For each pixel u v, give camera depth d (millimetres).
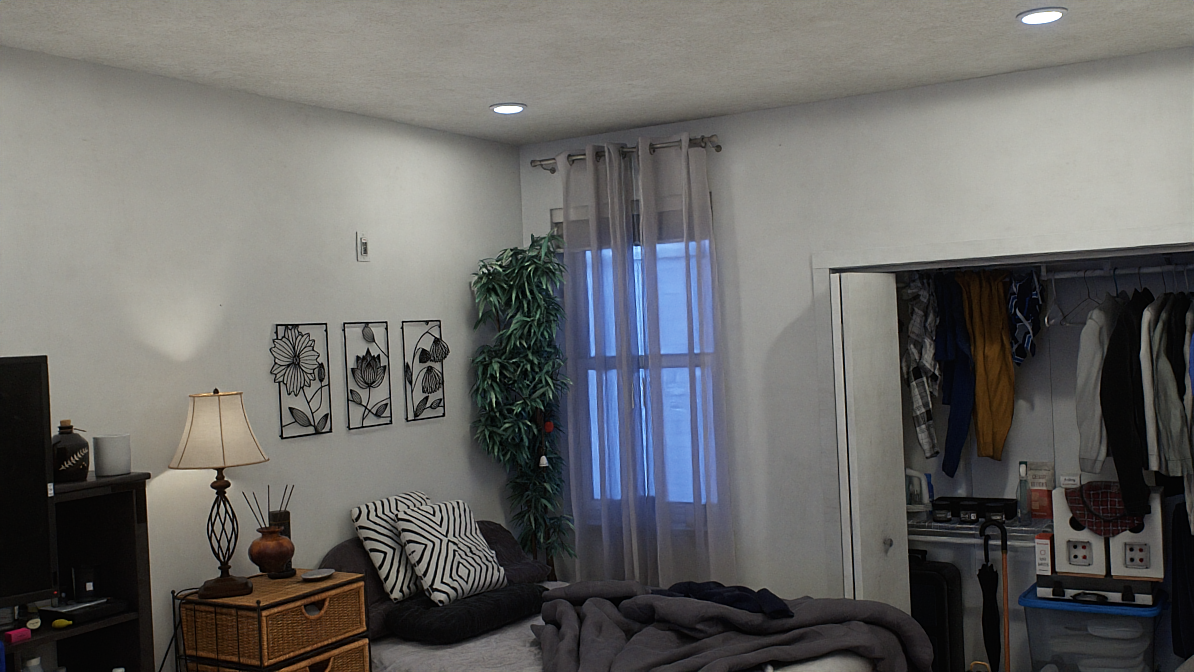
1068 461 5084
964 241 4524
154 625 3739
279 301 4251
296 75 3922
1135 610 4557
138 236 3741
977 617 5305
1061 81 4341
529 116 4862
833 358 4818
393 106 4520
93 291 3594
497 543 5089
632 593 4187
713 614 3972
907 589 4775
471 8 3218
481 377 5120
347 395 4521
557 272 5569
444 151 5114
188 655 3756
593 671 3578
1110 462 4997
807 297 4880
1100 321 4539
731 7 3332
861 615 4106
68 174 3535
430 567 4378
